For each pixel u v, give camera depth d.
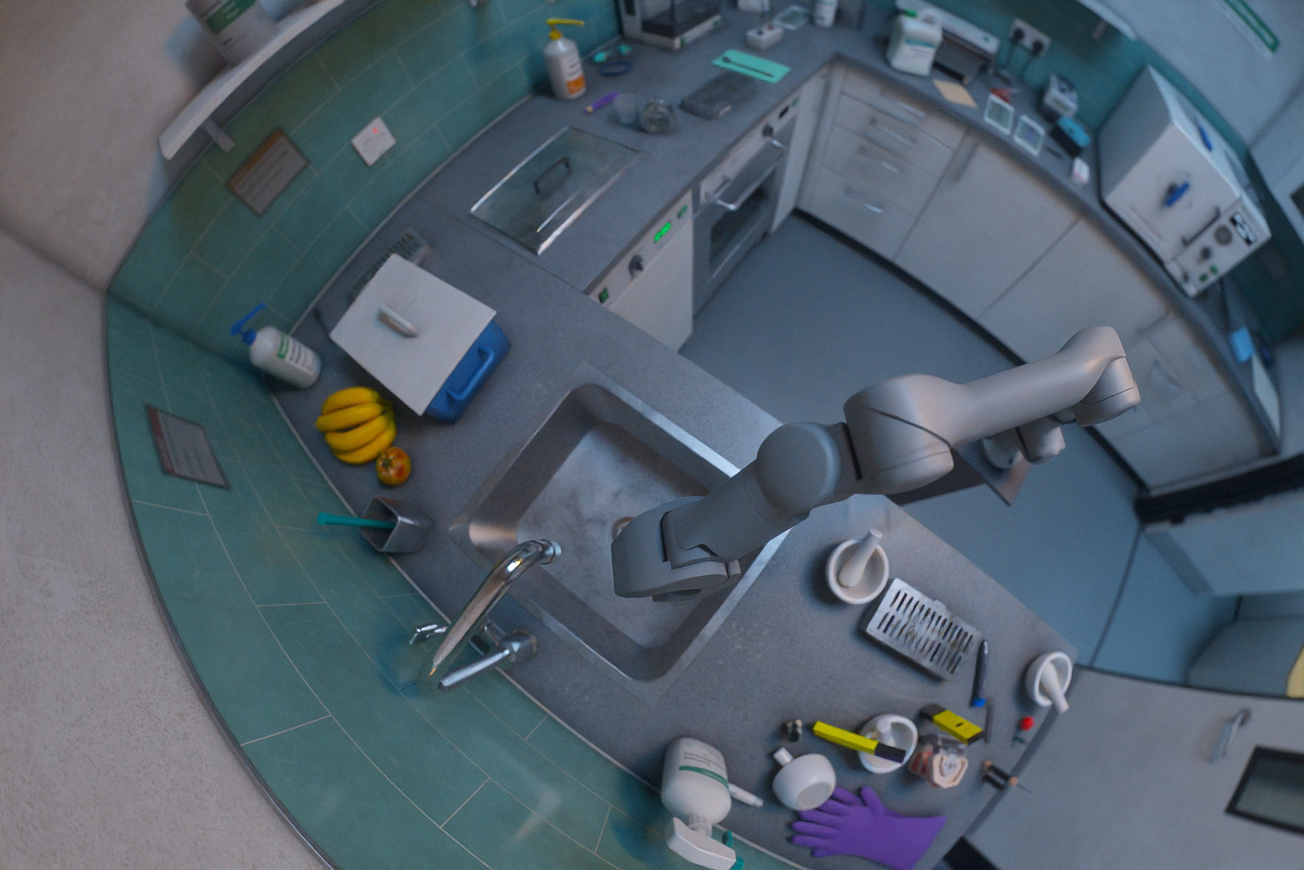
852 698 0.574
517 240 0.858
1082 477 1.416
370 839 0.207
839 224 1.715
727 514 0.356
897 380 0.256
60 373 0.230
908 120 1.077
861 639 0.600
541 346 0.789
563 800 0.419
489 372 0.771
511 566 0.355
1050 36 0.714
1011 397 0.231
